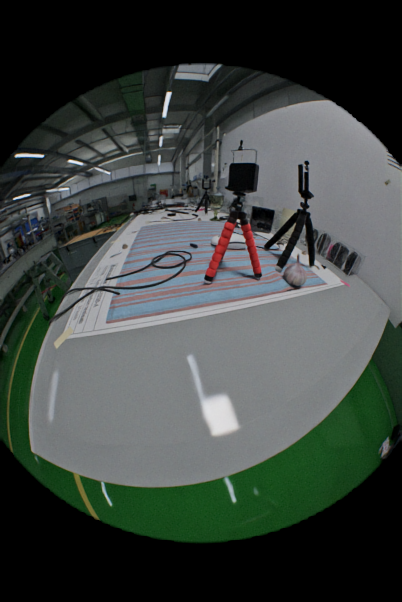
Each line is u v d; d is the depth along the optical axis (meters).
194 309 0.217
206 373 0.145
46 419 0.063
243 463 0.071
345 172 0.223
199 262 0.330
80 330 0.174
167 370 0.146
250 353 0.163
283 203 0.707
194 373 0.145
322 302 0.238
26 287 1.871
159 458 0.075
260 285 0.268
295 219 0.281
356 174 0.174
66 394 0.101
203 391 0.130
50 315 1.306
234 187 0.174
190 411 0.114
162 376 0.140
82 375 0.125
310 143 0.271
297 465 0.375
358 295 0.270
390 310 0.228
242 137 0.691
